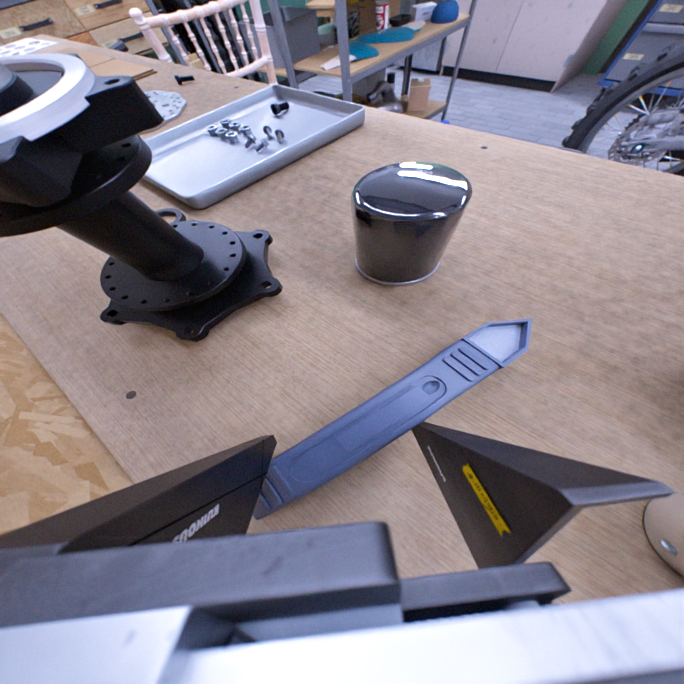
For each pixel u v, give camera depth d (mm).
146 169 99
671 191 209
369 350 168
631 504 120
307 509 130
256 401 159
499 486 54
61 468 132
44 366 185
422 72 2266
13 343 198
